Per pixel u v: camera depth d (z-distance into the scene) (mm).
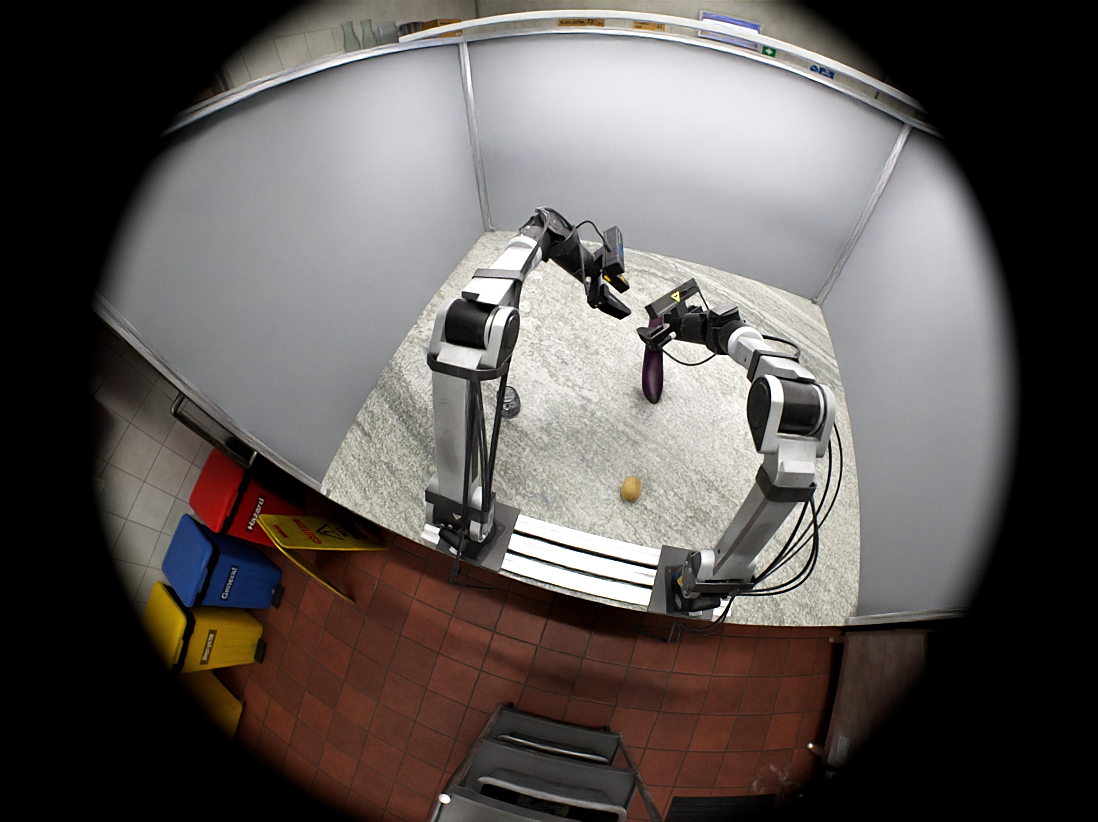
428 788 771
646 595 538
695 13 1393
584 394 807
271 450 509
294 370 559
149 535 744
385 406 802
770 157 681
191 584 735
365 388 804
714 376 827
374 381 835
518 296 430
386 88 493
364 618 1239
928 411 424
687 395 798
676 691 1050
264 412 498
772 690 970
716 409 774
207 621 778
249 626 1024
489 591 1346
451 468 439
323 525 1224
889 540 455
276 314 482
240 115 250
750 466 691
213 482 992
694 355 865
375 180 608
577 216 1085
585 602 1313
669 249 1083
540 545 596
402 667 1123
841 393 787
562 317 945
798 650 1057
